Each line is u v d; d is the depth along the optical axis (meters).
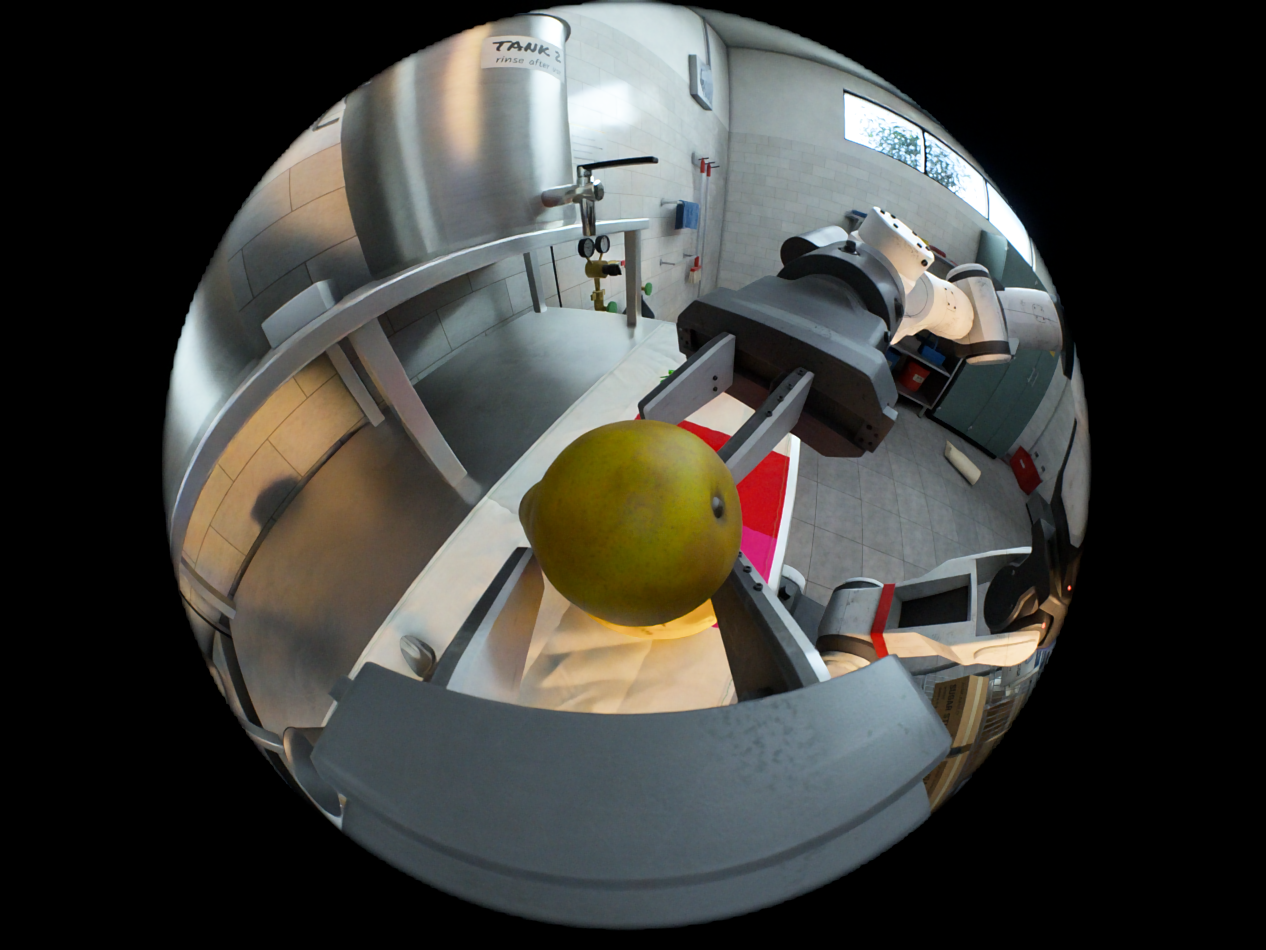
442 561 0.217
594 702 0.149
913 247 0.096
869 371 0.078
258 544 0.207
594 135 0.486
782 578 0.832
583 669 0.165
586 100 0.373
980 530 0.970
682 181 1.042
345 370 0.277
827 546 1.097
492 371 0.431
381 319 0.345
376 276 0.201
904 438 1.557
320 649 0.140
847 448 0.105
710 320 0.127
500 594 0.064
